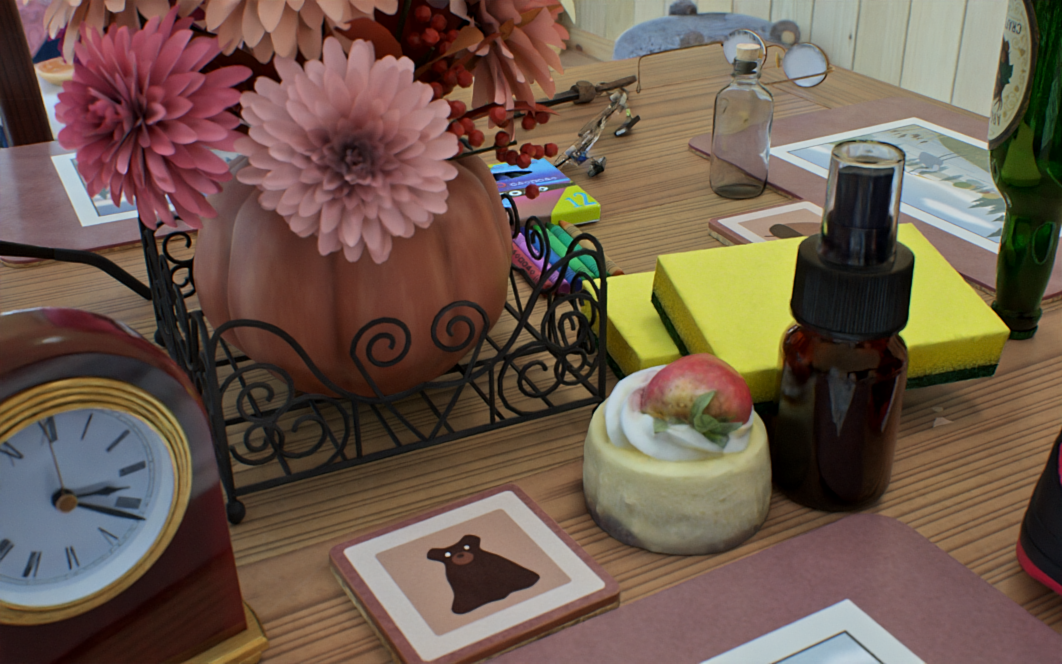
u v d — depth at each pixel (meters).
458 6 0.486
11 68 0.958
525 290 0.681
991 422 0.550
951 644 0.412
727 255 0.570
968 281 0.680
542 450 0.534
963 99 2.747
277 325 0.495
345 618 0.436
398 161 0.397
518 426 0.552
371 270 0.487
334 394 0.534
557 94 0.994
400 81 0.408
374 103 0.396
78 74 0.412
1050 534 0.420
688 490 0.454
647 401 0.469
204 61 0.419
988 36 2.644
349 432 0.493
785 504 0.495
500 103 0.492
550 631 0.423
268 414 0.538
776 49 1.156
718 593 0.438
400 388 0.536
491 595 0.433
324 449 0.536
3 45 0.951
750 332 0.525
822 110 0.980
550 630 0.423
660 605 0.432
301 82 0.394
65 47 0.451
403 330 0.484
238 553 0.471
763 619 0.425
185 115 0.416
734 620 0.425
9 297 0.681
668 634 0.419
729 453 0.458
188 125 0.415
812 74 0.987
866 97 1.010
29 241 0.740
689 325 0.538
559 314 0.654
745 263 0.566
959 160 0.852
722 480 0.455
